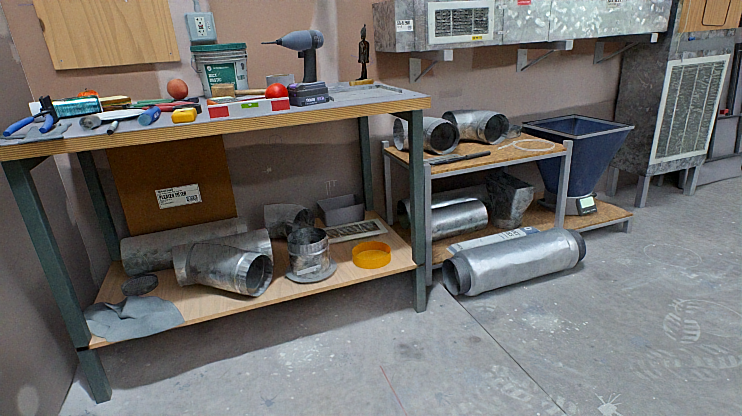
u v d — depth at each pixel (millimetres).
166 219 1767
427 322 1674
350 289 1919
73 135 1116
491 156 1872
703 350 1455
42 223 1160
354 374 1442
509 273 1771
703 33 2246
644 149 2436
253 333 1672
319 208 2036
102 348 1641
